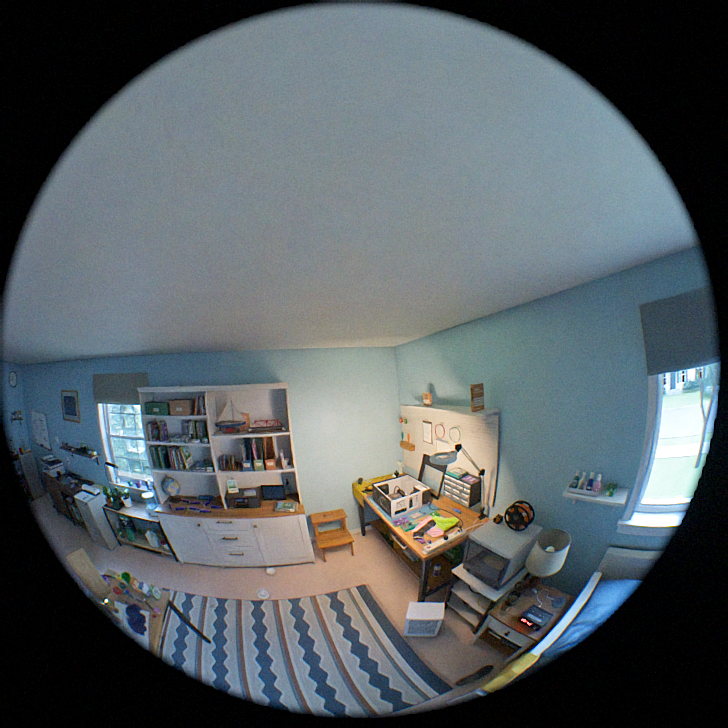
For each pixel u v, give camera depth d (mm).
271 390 2219
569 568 465
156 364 1797
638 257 315
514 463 1190
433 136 229
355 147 263
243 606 888
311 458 2294
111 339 986
